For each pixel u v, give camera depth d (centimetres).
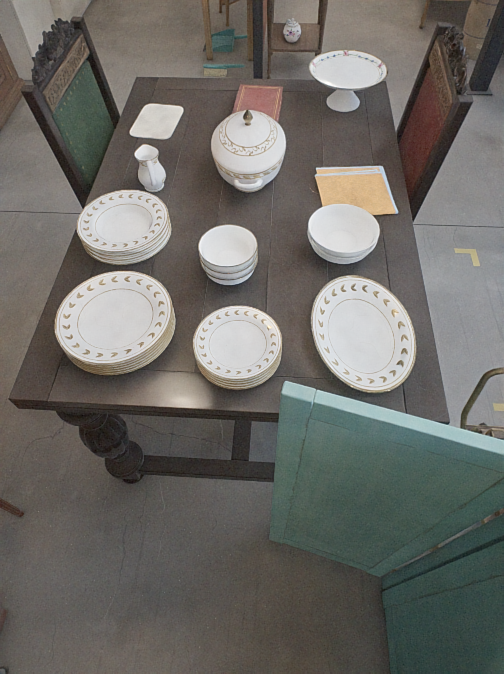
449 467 64.0
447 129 113.3
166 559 145.1
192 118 150.5
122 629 134.8
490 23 269.8
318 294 104.5
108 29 352.7
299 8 368.0
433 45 132.8
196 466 149.9
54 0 317.9
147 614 136.8
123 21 360.1
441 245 219.4
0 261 218.2
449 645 87.9
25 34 288.8
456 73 115.1
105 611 137.4
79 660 130.8
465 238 221.7
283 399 62.4
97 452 127.0
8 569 144.2
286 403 63.1
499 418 169.7
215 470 149.0
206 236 106.6
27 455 164.8
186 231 121.0
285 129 146.2
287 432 71.3
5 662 130.8
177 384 95.6
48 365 98.7
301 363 98.0
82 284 102.7
